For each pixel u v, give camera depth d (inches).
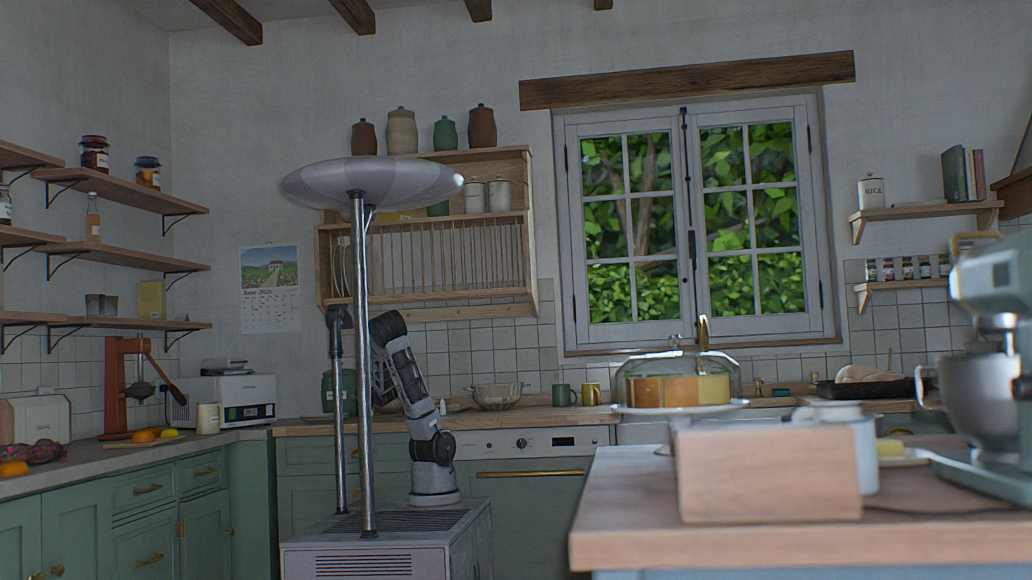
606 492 53.85
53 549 90.60
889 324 145.57
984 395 48.28
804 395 142.12
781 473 42.76
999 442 48.70
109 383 128.12
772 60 150.89
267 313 160.66
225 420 134.49
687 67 152.79
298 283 160.21
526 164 148.72
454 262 147.40
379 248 158.74
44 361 124.46
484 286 155.26
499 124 157.16
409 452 123.56
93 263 138.95
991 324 50.10
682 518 43.34
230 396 135.60
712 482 43.18
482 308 154.19
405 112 153.36
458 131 158.11
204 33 166.05
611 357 151.87
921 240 146.12
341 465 119.05
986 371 48.17
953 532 40.07
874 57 149.01
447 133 152.07
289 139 162.40
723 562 41.36
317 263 149.16
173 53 166.66
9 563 84.55
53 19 132.61
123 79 150.64
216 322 162.10
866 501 46.64
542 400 151.75
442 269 154.60
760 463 42.92
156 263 144.88
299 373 159.32
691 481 43.31
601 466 65.88
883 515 42.81
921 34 148.20
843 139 148.86
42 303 126.22
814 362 146.82
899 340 145.40
